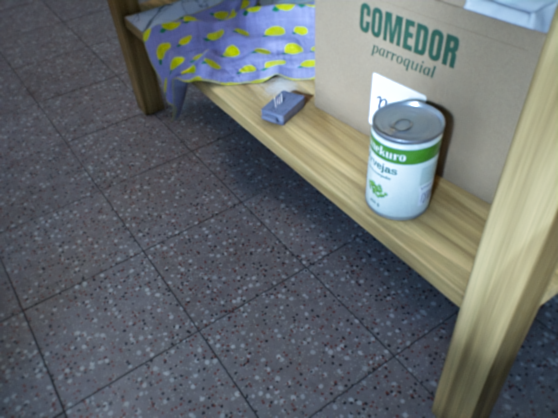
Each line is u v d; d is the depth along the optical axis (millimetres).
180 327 788
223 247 899
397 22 592
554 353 724
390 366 722
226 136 1132
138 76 1141
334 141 722
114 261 892
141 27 1013
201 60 865
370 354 736
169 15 1044
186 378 728
